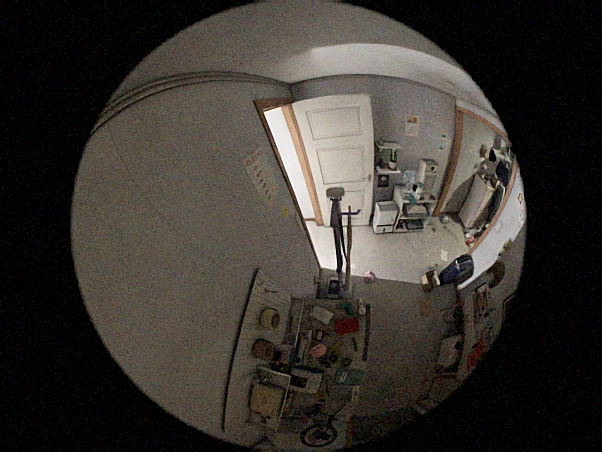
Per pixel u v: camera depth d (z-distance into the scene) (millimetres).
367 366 966
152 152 173
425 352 727
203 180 346
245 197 546
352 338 820
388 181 1791
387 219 1849
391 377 712
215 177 392
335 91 1039
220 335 331
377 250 1979
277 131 1554
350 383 538
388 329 1206
